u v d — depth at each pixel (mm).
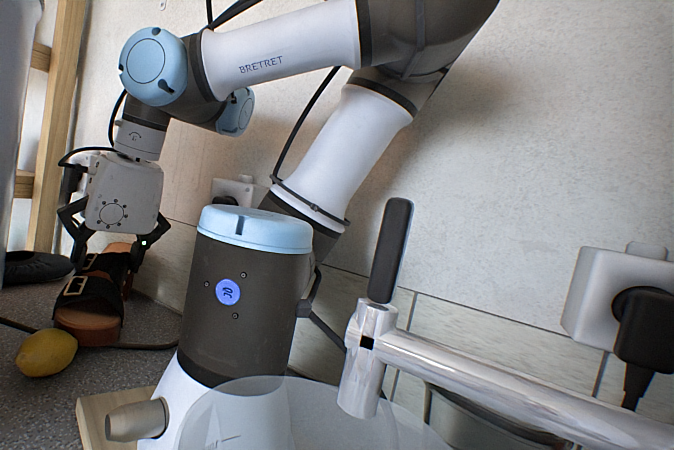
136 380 402
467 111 385
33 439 299
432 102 404
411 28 238
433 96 403
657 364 254
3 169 311
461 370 102
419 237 407
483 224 374
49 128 752
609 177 322
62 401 350
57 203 799
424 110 408
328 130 354
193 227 590
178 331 538
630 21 317
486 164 374
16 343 434
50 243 804
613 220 320
